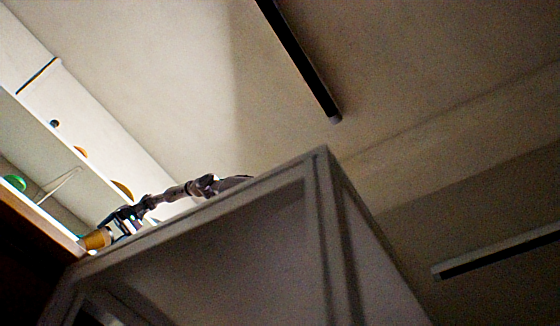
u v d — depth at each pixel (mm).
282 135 2379
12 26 1947
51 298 732
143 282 795
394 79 2178
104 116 2248
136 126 2348
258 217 645
